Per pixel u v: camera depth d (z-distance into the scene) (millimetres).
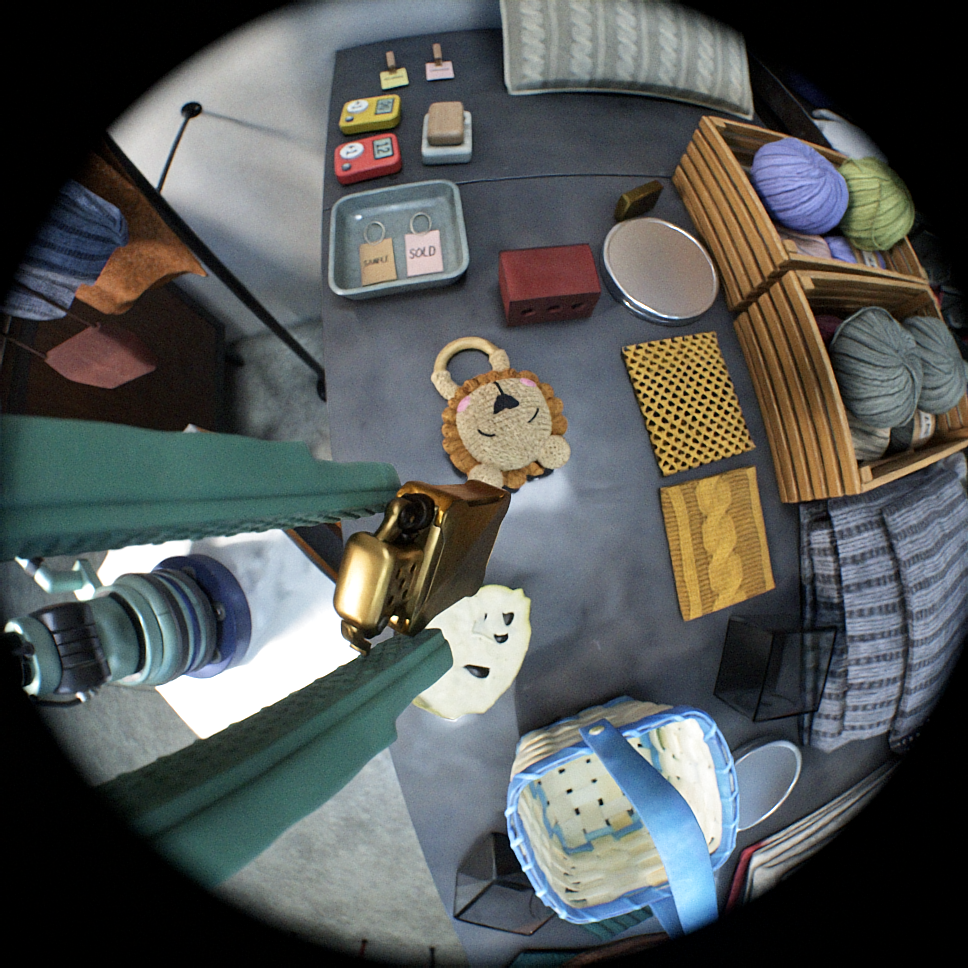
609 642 349
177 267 441
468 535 118
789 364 314
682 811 128
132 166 350
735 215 330
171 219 482
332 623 531
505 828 324
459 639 305
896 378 237
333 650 526
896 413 247
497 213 400
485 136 417
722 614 352
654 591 355
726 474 355
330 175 410
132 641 326
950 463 1028
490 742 338
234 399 1405
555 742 272
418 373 378
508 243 395
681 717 236
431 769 334
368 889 1156
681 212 404
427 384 377
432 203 396
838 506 311
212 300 1131
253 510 66
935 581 234
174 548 541
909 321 275
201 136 546
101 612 304
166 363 889
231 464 63
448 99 428
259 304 826
